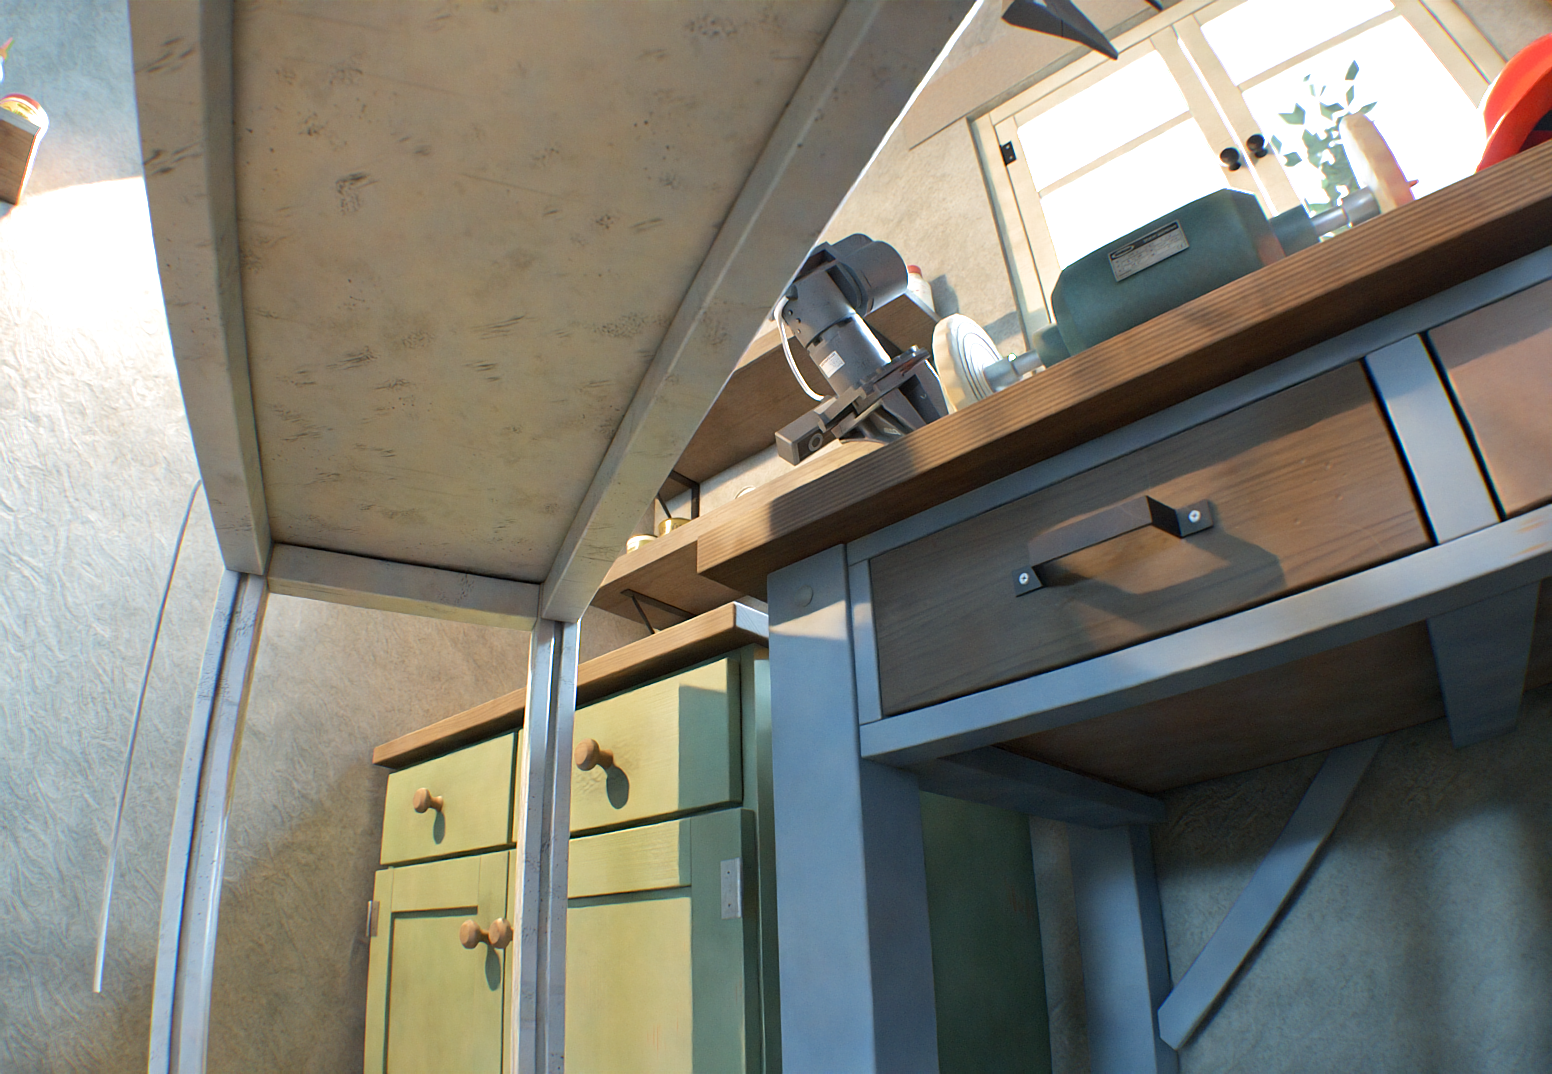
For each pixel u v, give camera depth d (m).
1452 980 0.743
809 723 0.659
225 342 0.460
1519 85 0.437
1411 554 0.418
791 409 1.665
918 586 0.634
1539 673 0.669
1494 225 0.383
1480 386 0.404
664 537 1.540
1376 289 0.437
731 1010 0.693
